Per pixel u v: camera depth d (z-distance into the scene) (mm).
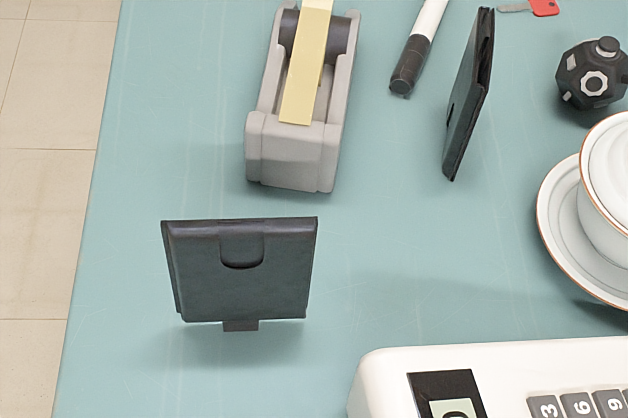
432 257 456
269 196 474
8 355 1338
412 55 527
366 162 494
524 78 546
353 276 445
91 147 1611
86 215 458
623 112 441
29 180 1553
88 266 438
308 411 397
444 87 536
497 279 450
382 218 469
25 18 1820
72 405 391
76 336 413
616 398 365
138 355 409
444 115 521
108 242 448
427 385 336
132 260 442
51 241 1475
